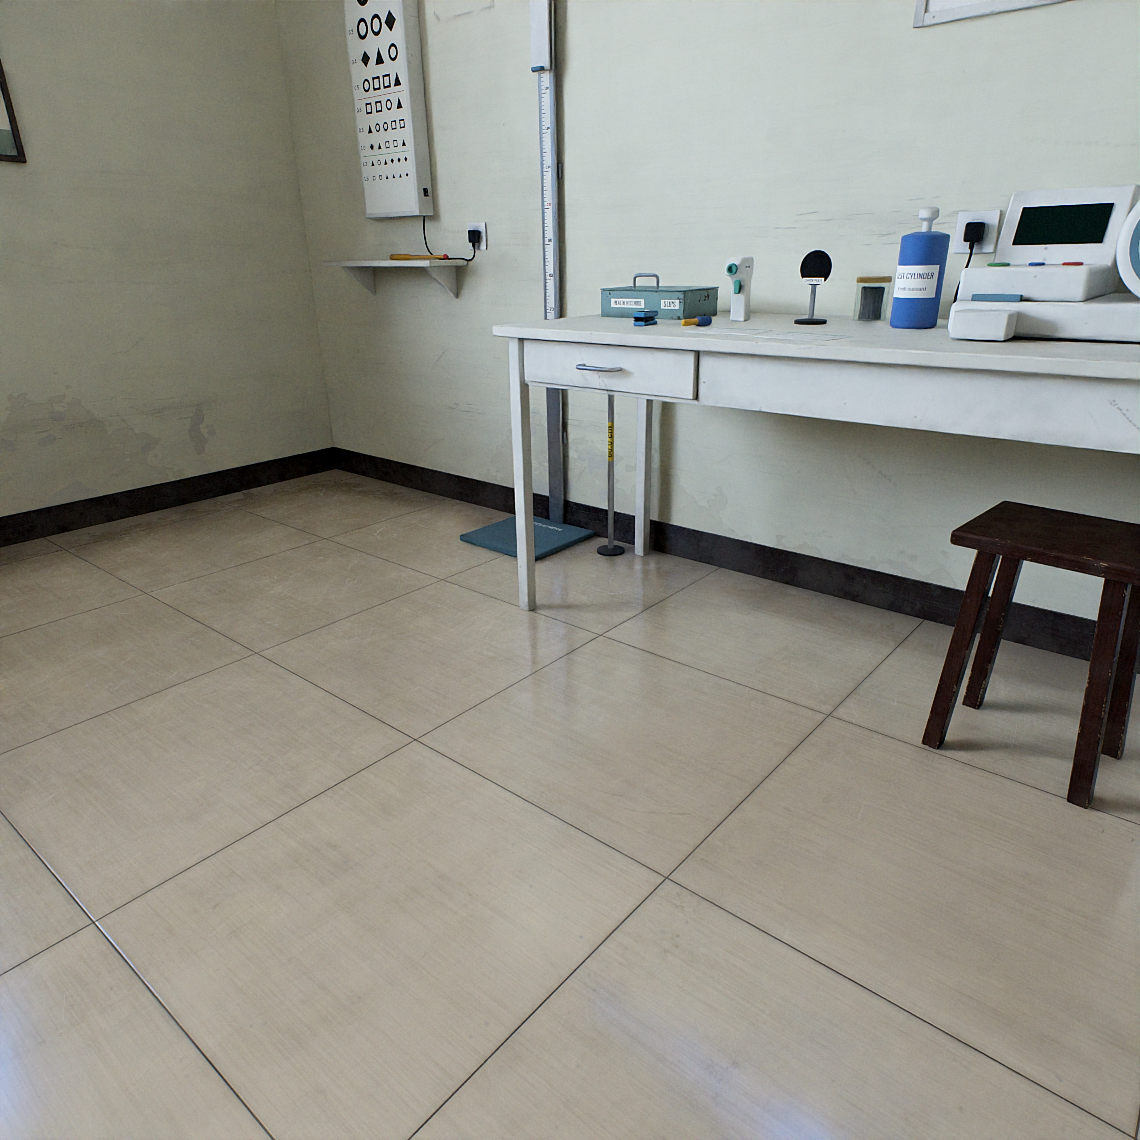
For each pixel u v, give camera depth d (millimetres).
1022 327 1405
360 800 1429
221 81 2917
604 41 2190
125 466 2964
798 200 1980
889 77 1779
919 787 1438
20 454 2705
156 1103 929
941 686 1506
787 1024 1006
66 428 2790
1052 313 1371
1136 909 1173
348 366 3368
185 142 2871
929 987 1054
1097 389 1201
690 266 2219
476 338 2835
